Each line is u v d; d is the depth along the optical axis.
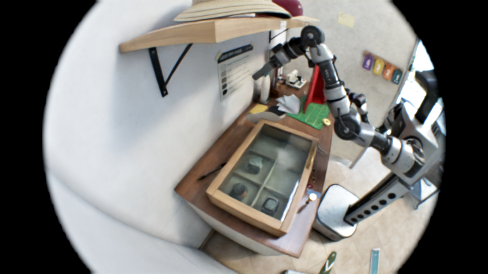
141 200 0.400
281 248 0.394
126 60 0.232
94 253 0.103
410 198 1.135
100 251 0.121
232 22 0.124
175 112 0.437
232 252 1.059
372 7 0.521
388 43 0.625
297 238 0.412
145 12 0.206
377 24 0.589
